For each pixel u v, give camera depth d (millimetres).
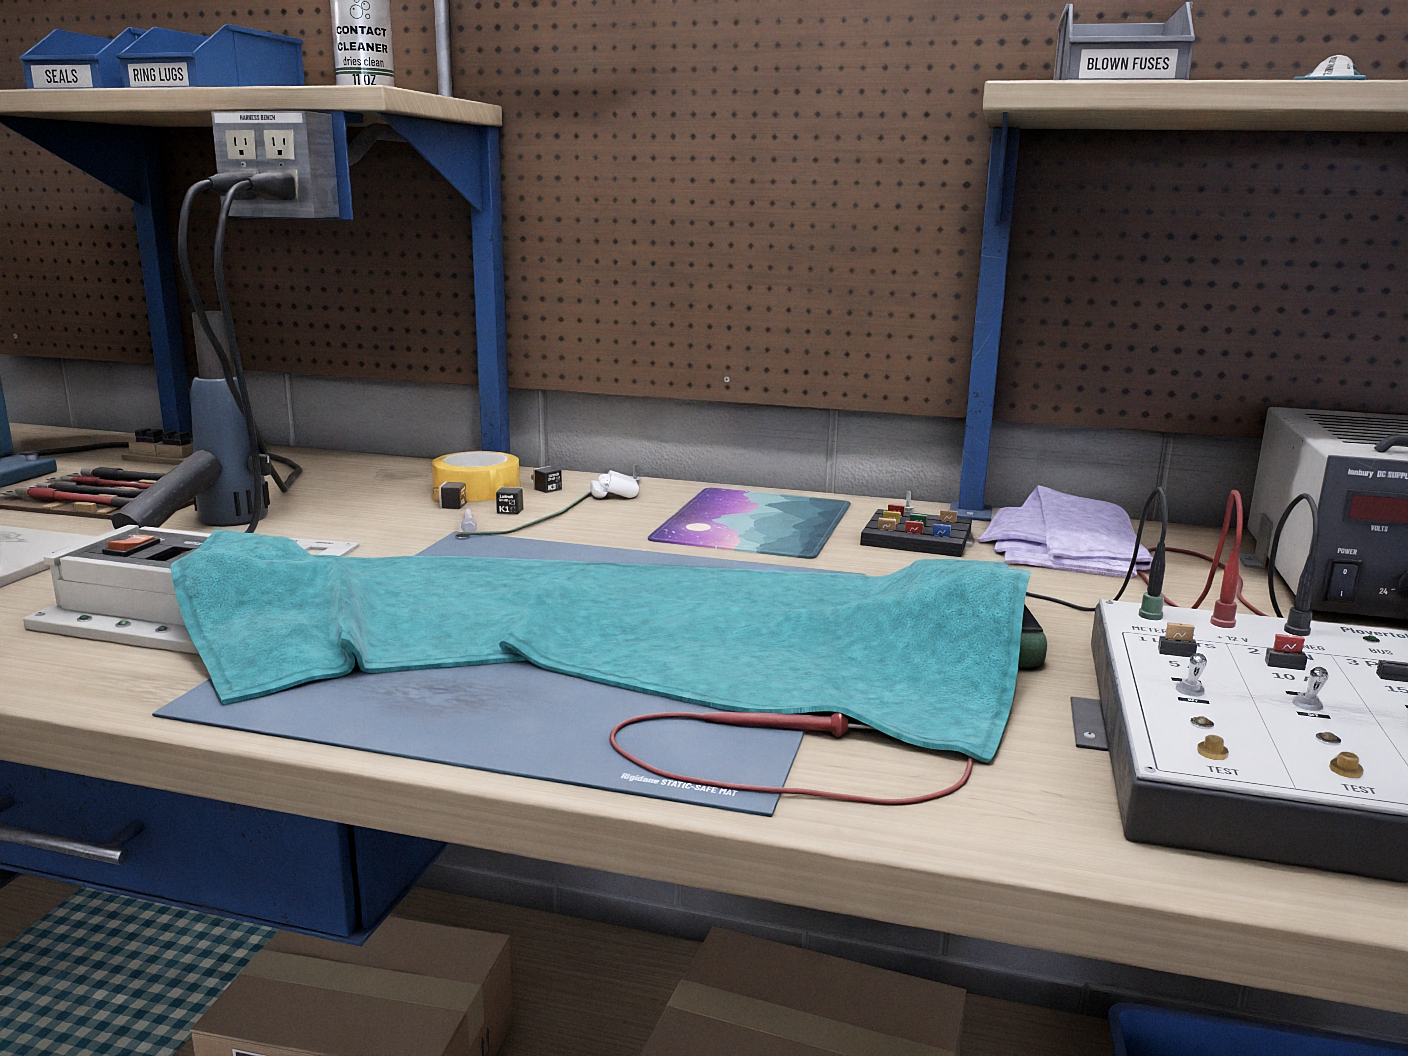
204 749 746
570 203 1382
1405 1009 575
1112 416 1284
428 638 903
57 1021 1434
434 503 1325
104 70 1233
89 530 1199
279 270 1519
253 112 1104
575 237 1393
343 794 724
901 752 754
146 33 1245
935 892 628
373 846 836
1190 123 1074
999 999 1510
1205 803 633
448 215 1430
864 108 1258
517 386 1474
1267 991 1469
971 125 1234
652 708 804
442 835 712
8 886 1709
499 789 698
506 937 1406
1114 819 676
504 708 800
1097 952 612
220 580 888
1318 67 960
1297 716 716
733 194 1325
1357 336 1192
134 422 1691
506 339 1459
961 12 1203
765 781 707
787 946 1339
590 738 759
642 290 1390
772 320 1357
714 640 912
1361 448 1000
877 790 705
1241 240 1195
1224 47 1147
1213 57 1152
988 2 1193
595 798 690
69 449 1523
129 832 837
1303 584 842
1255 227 1188
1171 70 950
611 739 751
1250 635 849
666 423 1461
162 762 760
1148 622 872
